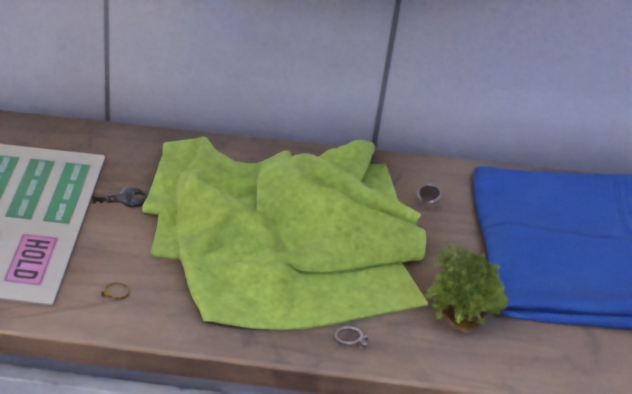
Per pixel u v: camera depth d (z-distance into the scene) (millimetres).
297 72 999
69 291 859
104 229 920
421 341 825
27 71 1043
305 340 823
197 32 990
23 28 1015
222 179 928
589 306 837
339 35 970
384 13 951
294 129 1037
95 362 827
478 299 813
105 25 1000
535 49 950
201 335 825
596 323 839
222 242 888
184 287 866
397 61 977
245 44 990
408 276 879
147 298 855
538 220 926
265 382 813
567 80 964
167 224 920
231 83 1017
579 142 999
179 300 854
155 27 993
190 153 990
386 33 962
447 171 996
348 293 861
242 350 814
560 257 889
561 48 946
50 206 937
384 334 830
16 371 851
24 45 1026
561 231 909
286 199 907
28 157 992
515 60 959
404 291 865
